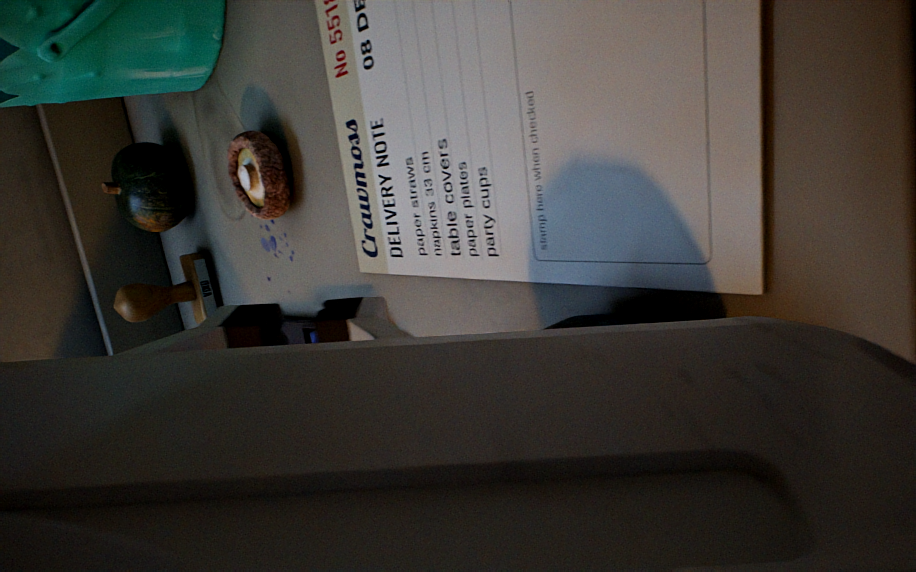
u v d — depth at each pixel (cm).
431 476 6.4
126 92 38.0
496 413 7.2
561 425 6.9
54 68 32.3
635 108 18.1
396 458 6.5
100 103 54.1
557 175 20.8
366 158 28.9
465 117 23.4
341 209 32.3
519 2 20.2
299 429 7.2
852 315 15.4
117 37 33.0
